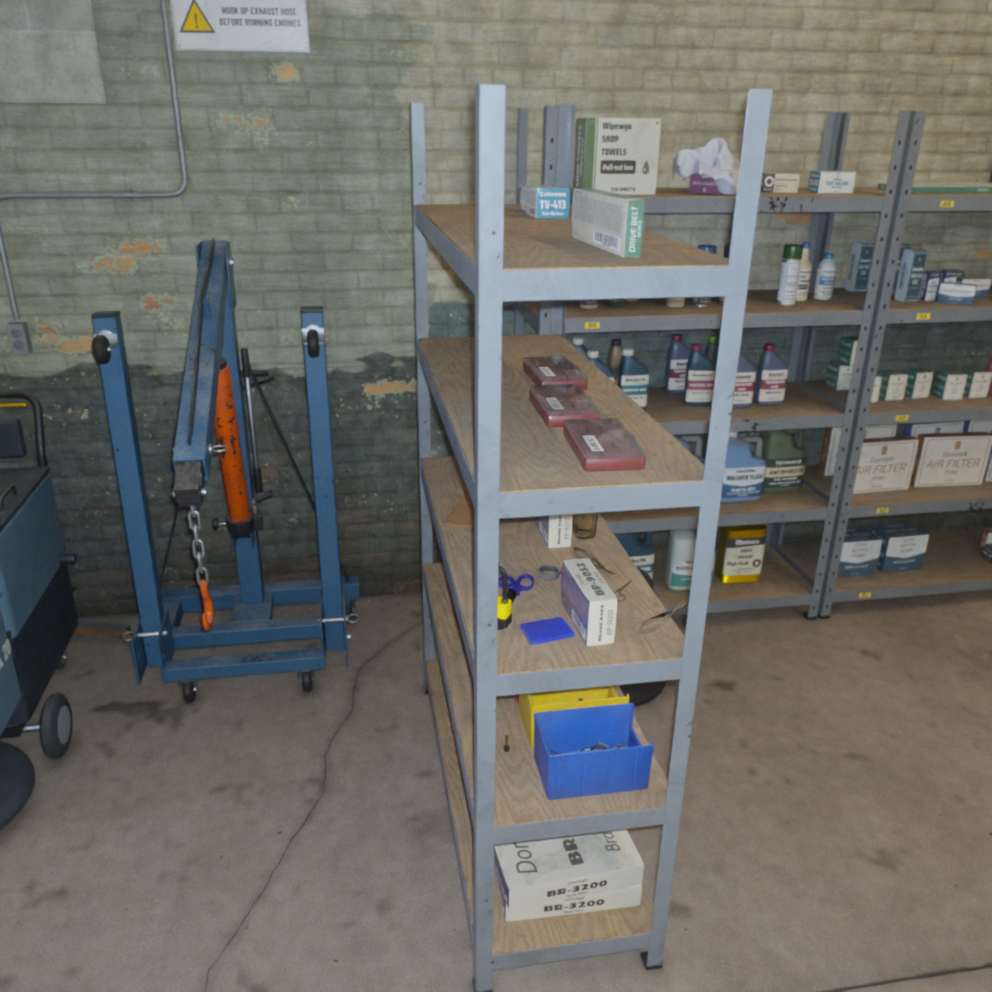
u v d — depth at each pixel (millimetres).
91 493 3293
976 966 2070
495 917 2043
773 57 3075
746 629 3448
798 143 3211
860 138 3242
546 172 2660
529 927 2018
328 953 2086
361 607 3579
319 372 2724
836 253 3405
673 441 1747
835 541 3388
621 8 2933
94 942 2109
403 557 3621
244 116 2874
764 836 2442
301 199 3003
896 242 2939
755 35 3037
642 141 2762
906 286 3139
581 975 2038
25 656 2608
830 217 3292
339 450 3387
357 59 2861
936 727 2893
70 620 3033
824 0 3032
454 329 3274
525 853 2064
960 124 3284
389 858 2358
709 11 2982
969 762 2735
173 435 3255
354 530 3535
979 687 3103
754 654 3285
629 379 3118
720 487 1563
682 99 3081
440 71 2918
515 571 2031
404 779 2642
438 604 2631
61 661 3136
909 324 3580
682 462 1638
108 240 2956
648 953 2031
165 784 2614
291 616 3509
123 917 2176
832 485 3283
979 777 2672
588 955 2003
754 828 2470
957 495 3448
